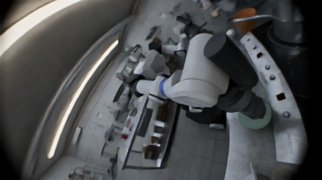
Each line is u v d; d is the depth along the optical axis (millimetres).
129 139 1079
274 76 135
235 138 218
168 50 705
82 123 3112
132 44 4469
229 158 196
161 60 653
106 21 1779
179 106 1824
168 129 1476
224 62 69
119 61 5023
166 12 2494
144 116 1177
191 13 2242
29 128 589
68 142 2348
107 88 4264
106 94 4156
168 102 1934
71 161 2056
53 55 821
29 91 552
